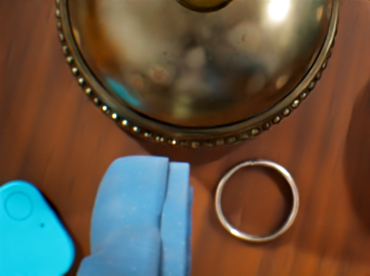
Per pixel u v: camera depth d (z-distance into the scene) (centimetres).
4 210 27.4
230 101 23.0
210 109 23.1
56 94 28.4
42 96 28.3
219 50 22.0
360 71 29.8
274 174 29.2
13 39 28.3
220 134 24.8
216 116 23.5
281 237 29.1
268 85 23.2
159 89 22.6
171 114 23.3
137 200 11.4
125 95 23.3
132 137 28.7
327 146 29.5
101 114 28.6
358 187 29.5
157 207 11.3
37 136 28.3
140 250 10.1
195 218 28.8
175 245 10.5
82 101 28.5
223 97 22.8
